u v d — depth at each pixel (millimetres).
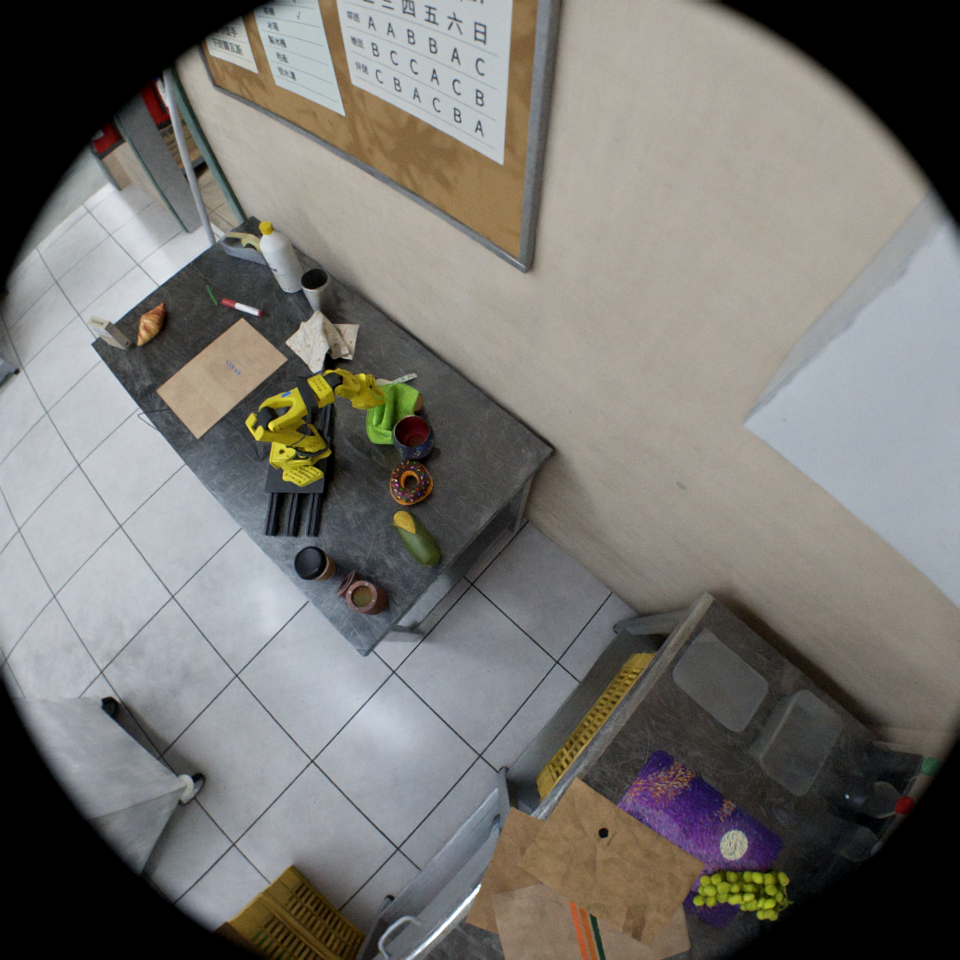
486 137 538
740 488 729
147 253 2268
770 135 339
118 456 1873
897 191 296
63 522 1769
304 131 788
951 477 288
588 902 743
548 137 494
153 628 1642
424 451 1019
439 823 1455
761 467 658
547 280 689
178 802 1347
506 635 1665
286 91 731
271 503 1009
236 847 1403
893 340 258
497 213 634
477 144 556
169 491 1824
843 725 847
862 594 685
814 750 833
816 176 338
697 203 436
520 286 746
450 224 718
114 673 1580
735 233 431
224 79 826
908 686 755
